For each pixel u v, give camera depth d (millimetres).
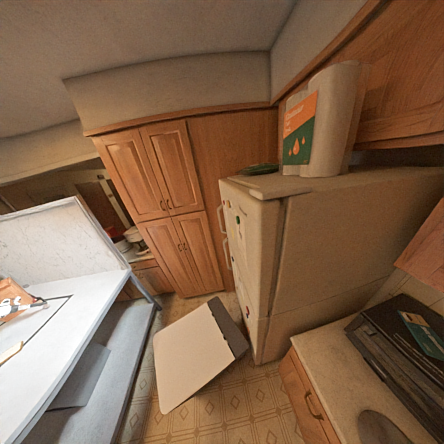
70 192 2518
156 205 1007
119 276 1151
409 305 408
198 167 931
